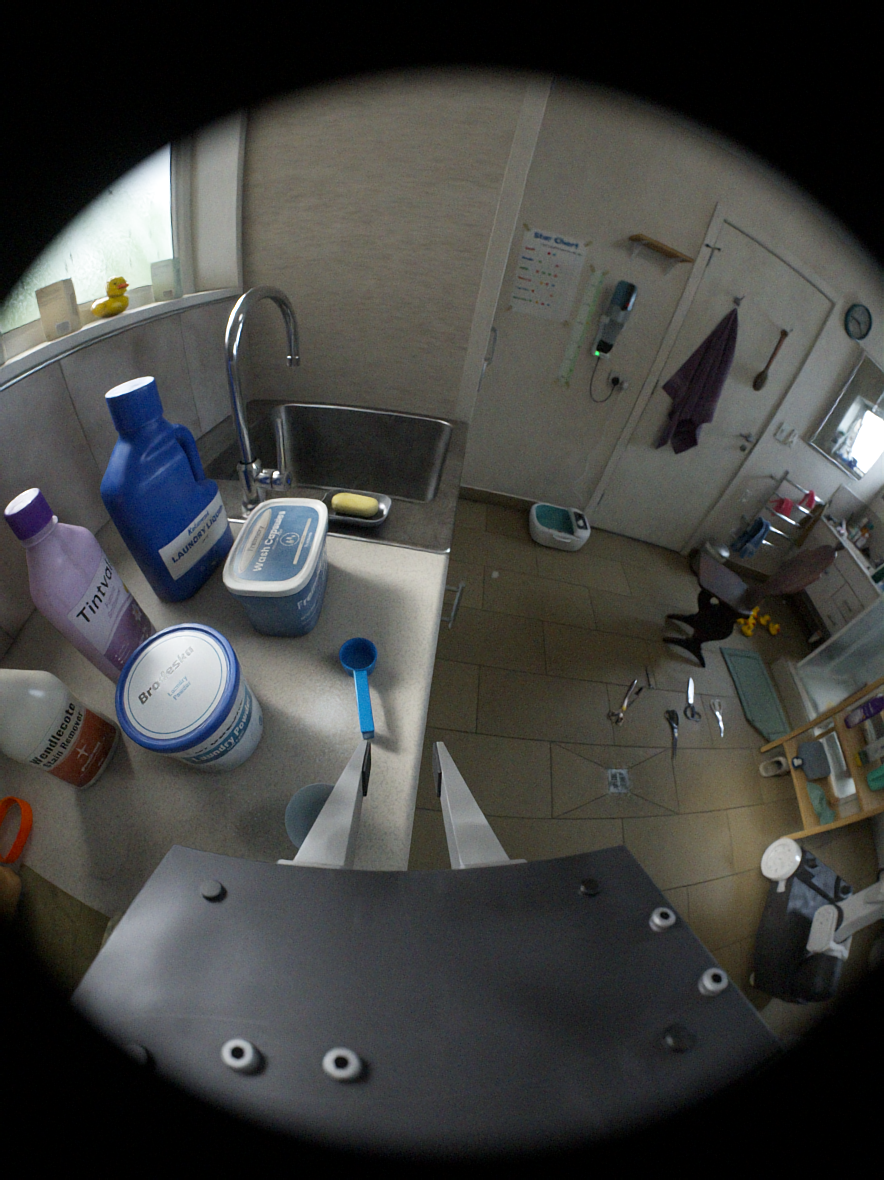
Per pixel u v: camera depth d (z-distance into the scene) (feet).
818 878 2.691
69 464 1.089
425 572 1.633
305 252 1.734
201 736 0.699
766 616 6.620
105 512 1.435
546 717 4.513
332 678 1.228
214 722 0.725
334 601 1.439
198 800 0.860
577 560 6.691
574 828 3.637
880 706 2.776
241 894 0.204
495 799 3.747
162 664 0.778
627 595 6.348
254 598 1.057
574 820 3.699
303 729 1.091
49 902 0.461
